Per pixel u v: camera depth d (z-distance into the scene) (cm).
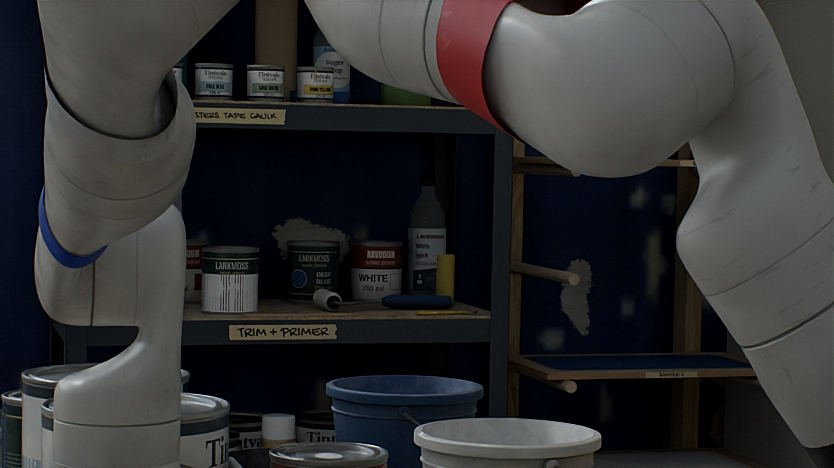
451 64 76.5
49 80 102.4
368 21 79.8
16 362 349.0
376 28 79.5
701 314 387.3
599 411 382.2
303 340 320.4
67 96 100.4
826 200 72.4
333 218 364.3
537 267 350.0
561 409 379.9
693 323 377.7
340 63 349.0
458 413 189.3
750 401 377.8
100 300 128.0
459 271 372.1
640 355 367.0
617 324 382.2
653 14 71.1
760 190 71.8
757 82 73.7
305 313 322.3
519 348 367.6
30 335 349.4
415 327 325.8
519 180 365.6
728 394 388.2
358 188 365.4
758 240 71.5
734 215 71.7
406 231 368.6
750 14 73.2
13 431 184.9
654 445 386.1
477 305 373.6
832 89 344.5
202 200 357.0
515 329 367.1
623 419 383.8
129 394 128.1
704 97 71.7
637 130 70.0
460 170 371.0
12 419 185.0
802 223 71.5
